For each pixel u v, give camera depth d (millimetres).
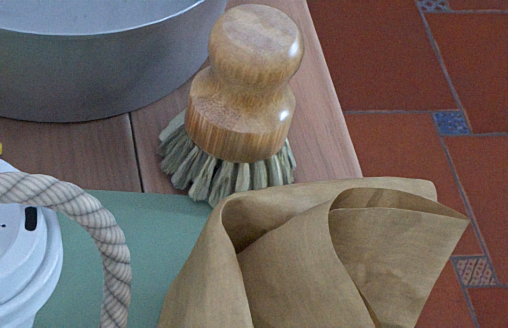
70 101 572
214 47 512
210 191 565
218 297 442
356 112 1964
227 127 528
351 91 1993
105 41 543
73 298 519
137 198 558
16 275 398
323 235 441
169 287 515
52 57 547
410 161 1901
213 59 515
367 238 462
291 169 563
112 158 574
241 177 546
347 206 458
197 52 596
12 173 402
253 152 538
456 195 1862
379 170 1883
